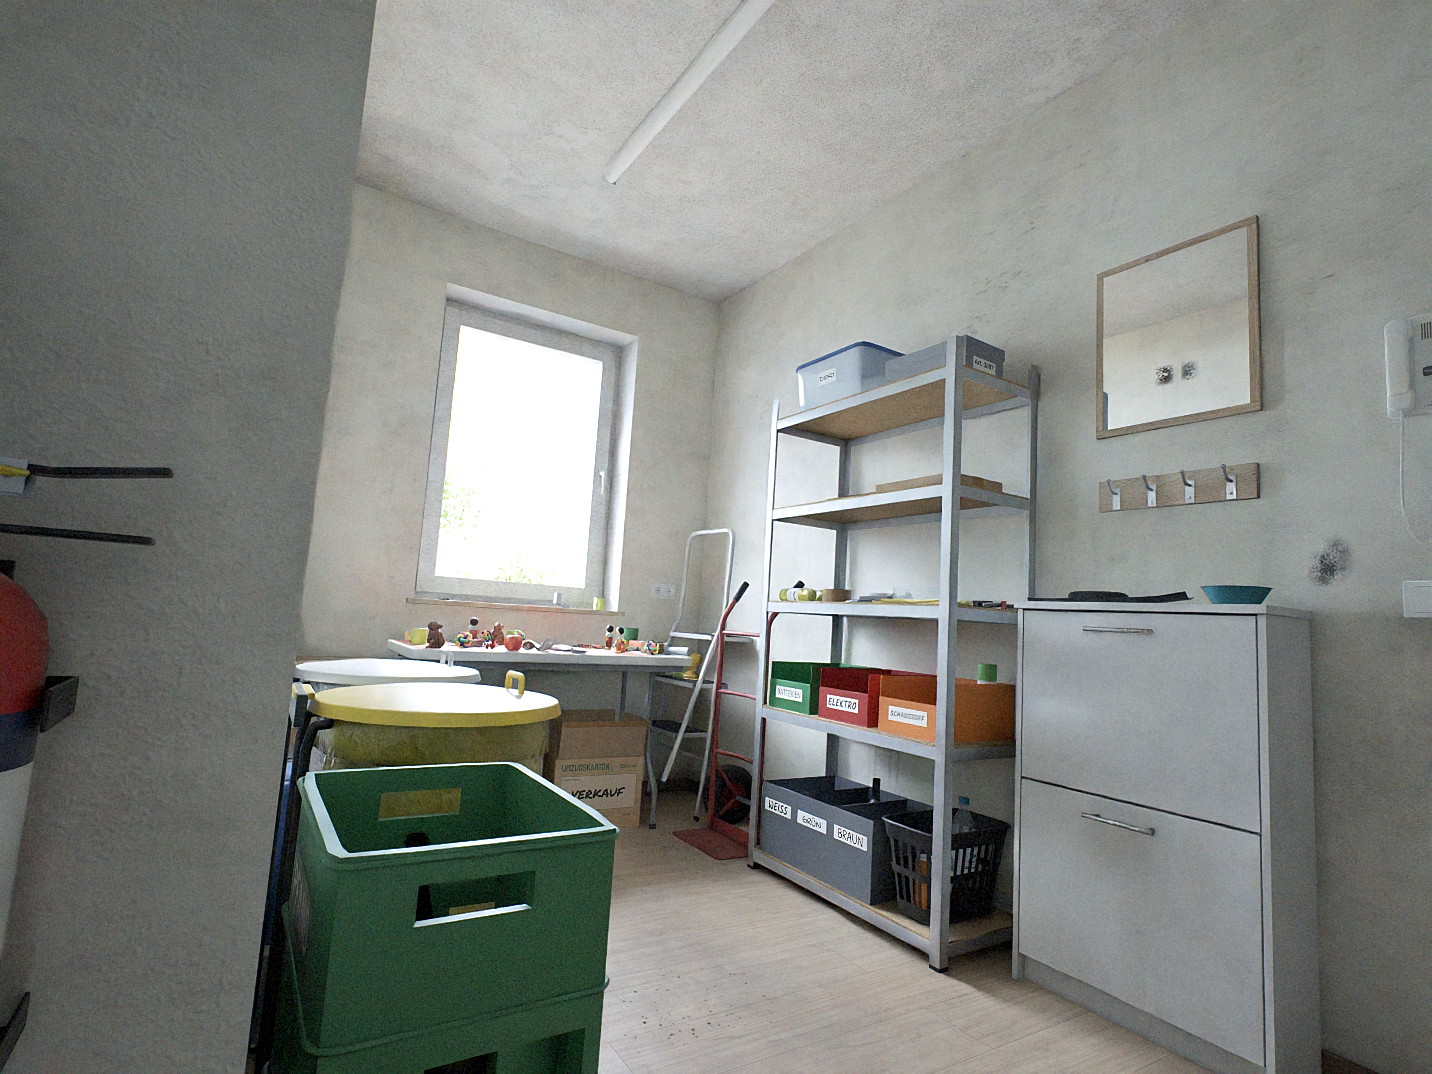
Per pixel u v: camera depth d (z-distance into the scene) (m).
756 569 3.613
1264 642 1.570
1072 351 2.297
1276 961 1.504
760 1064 1.513
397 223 3.302
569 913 0.718
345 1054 0.605
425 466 3.303
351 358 3.167
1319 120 1.802
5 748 0.408
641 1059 1.504
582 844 0.727
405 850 0.646
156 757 0.519
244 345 0.562
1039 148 2.485
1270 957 1.500
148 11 0.542
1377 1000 1.537
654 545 3.897
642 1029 1.613
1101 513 2.160
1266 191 1.884
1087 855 1.839
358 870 0.617
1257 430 1.841
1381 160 1.689
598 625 3.700
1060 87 2.403
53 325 0.503
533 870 0.701
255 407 0.563
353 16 0.618
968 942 2.040
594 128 2.755
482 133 2.826
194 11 0.558
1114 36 2.188
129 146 0.531
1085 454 2.223
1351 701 1.627
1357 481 1.661
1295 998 1.539
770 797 2.686
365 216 3.232
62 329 0.505
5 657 0.405
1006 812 2.313
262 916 0.546
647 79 2.486
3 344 0.489
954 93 2.460
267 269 0.573
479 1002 0.667
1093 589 2.155
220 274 0.556
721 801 3.241
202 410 0.545
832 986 1.861
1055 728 1.948
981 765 2.409
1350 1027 1.568
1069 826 1.886
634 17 2.232
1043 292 2.409
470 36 2.348
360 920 0.621
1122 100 2.249
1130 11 2.099
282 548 0.567
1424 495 1.563
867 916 2.209
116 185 0.526
